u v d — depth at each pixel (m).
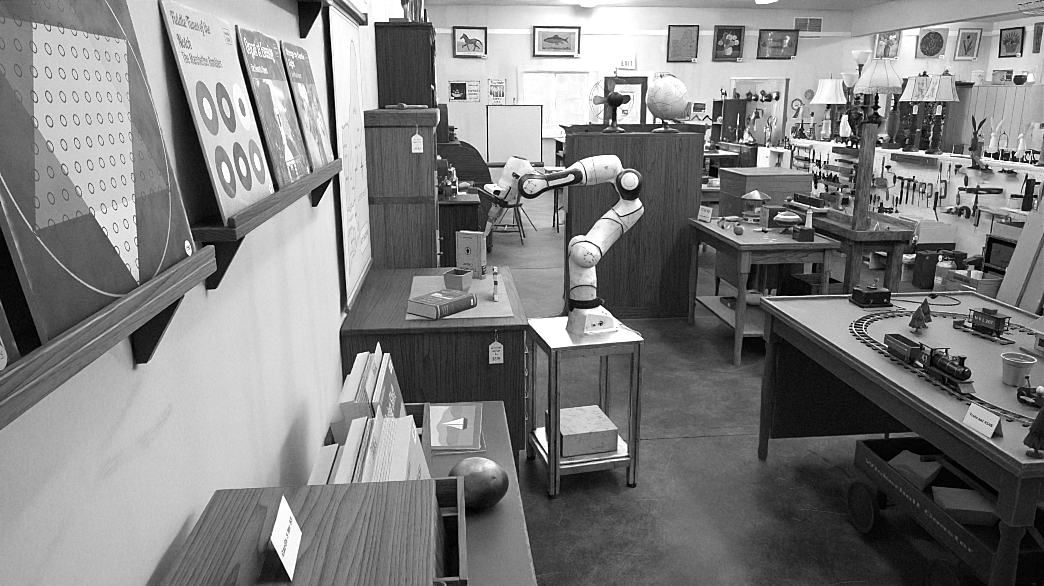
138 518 0.884
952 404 2.145
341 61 2.514
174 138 1.034
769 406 3.307
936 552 2.691
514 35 13.949
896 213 7.561
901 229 4.447
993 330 2.699
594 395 4.134
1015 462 1.785
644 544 2.747
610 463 3.091
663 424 3.763
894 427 3.421
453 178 5.437
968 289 5.845
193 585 0.853
